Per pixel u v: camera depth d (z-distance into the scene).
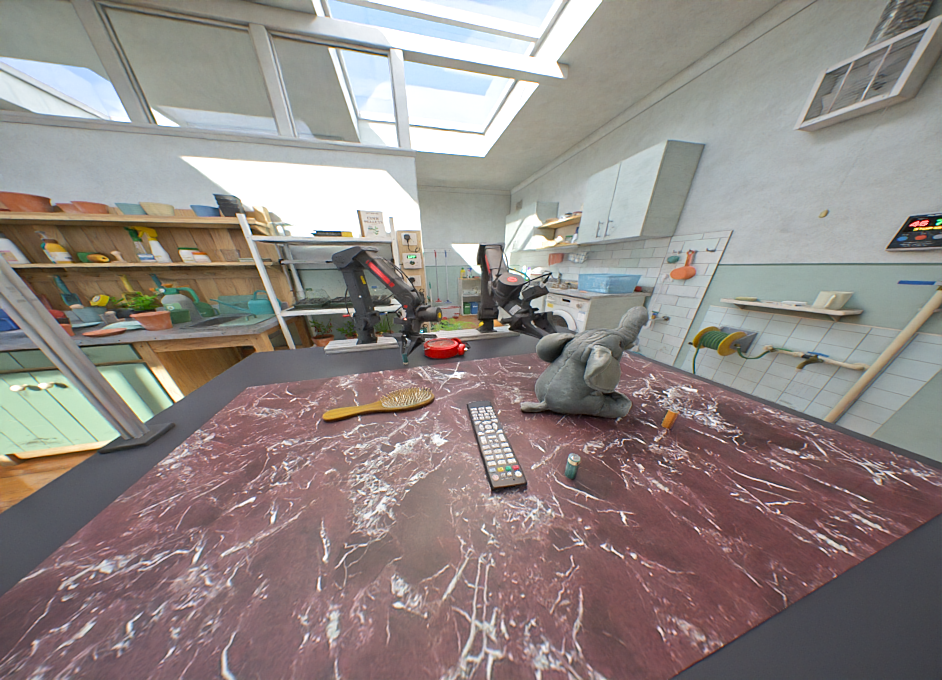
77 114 2.077
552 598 0.212
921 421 0.956
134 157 1.192
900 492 0.305
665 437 0.405
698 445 0.387
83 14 1.005
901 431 0.999
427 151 2.535
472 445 0.393
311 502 0.301
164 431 0.431
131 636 0.193
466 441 0.402
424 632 0.193
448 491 0.313
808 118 1.083
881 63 0.889
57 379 1.043
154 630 0.196
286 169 1.341
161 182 1.251
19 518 0.287
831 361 1.122
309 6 1.108
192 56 1.362
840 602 0.208
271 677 0.173
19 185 1.146
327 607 0.208
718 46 1.334
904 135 0.918
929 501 0.293
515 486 0.315
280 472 0.345
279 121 1.272
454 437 0.411
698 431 0.419
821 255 1.134
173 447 0.397
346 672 0.175
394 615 0.203
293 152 1.318
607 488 0.315
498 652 0.183
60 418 1.112
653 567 0.233
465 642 0.188
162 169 1.231
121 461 0.370
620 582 0.222
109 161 1.178
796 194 1.181
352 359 0.762
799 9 1.103
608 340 0.421
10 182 1.136
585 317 1.921
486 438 0.388
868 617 0.199
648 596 0.213
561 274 2.886
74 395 1.085
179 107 1.793
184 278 1.411
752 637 0.189
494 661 0.179
